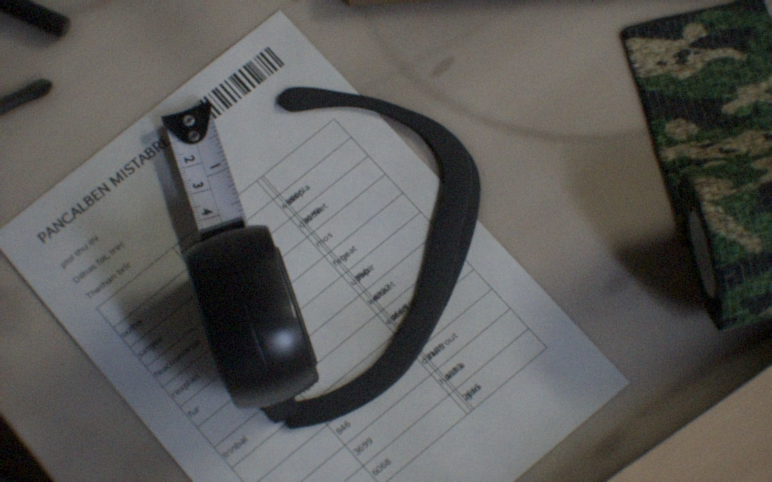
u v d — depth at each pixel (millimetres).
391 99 751
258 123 750
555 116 745
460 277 725
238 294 671
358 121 748
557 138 742
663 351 712
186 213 740
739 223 672
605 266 724
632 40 752
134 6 771
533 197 734
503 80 751
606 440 702
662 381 708
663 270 722
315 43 761
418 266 727
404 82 753
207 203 735
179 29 766
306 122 749
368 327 721
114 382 719
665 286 720
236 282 672
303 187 740
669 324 715
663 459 679
